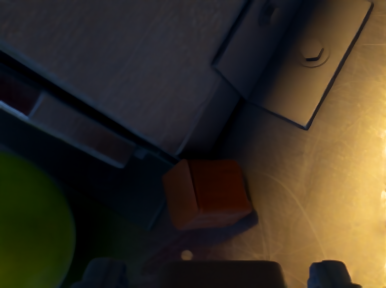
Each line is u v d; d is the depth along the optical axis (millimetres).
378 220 320
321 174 329
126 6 225
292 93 338
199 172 303
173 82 274
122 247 330
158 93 267
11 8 178
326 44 342
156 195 332
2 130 353
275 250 322
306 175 330
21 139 350
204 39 283
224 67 303
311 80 339
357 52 344
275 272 141
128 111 253
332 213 323
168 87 272
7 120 354
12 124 353
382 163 327
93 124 265
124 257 329
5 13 177
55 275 292
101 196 336
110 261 205
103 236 333
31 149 347
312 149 333
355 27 344
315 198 326
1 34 179
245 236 325
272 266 144
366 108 336
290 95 338
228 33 299
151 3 238
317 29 346
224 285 132
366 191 324
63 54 206
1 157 290
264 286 133
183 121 295
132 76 246
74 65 213
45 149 346
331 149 332
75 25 206
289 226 324
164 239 329
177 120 290
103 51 224
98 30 217
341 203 324
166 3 246
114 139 283
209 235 327
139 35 239
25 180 288
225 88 319
